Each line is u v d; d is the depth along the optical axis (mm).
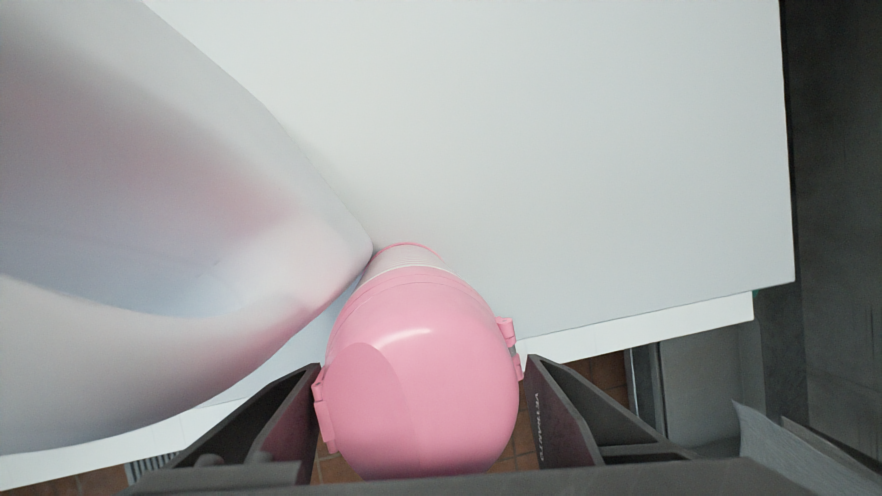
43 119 57
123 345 54
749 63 320
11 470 244
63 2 64
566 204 299
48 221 70
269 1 251
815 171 995
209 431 86
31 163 60
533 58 286
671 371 933
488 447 97
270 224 119
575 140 296
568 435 85
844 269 965
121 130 69
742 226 330
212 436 85
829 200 973
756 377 940
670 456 85
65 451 249
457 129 279
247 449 96
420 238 279
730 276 331
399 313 96
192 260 106
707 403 958
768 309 1001
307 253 128
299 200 127
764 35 321
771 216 335
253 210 110
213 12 245
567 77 292
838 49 905
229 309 117
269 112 231
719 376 960
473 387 94
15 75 52
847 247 950
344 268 140
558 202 297
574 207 300
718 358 955
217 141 92
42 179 63
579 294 306
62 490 954
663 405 907
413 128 273
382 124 269
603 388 1215
